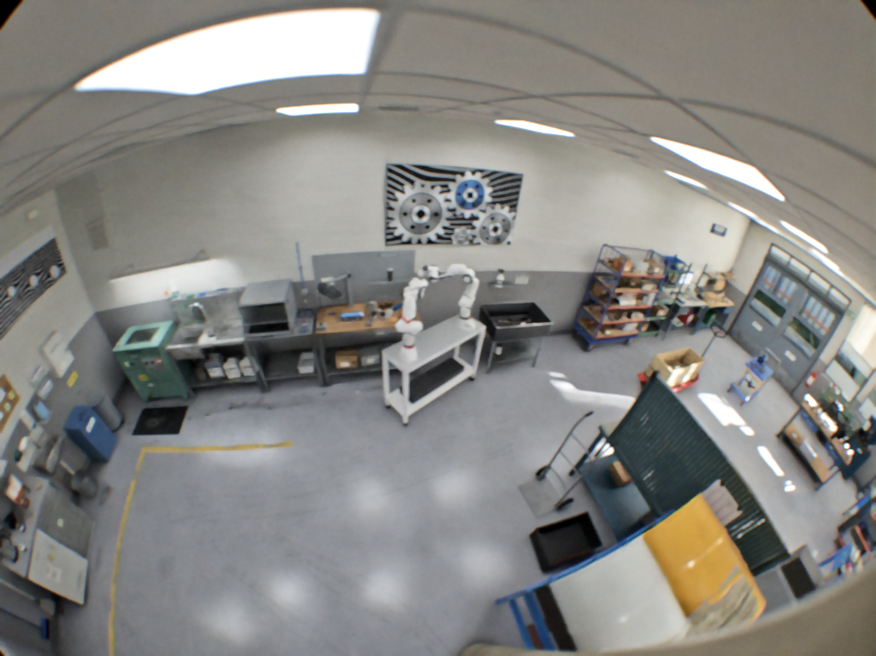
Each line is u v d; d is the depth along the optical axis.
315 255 3.335
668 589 0.894
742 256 5.467
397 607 1.939
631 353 5.099
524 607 1.974
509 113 1.587
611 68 0.389
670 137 0.840
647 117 0.680
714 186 2.050
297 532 2.345
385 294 3.924
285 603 1.787
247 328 3.124
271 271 3.290
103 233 2.089
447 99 1.297
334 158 2.740
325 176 2.831
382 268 3.685
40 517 0.820
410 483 2.938
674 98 0.415
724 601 0.745
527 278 4.377
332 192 2.961
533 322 4.430
